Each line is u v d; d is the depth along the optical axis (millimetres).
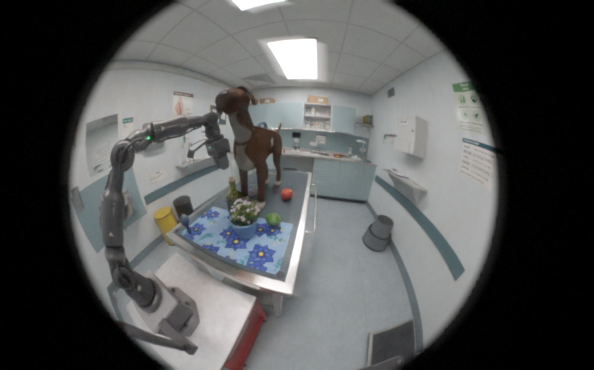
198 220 507
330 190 2417
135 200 746
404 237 963
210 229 465
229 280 751
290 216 594
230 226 500
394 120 1252
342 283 904
